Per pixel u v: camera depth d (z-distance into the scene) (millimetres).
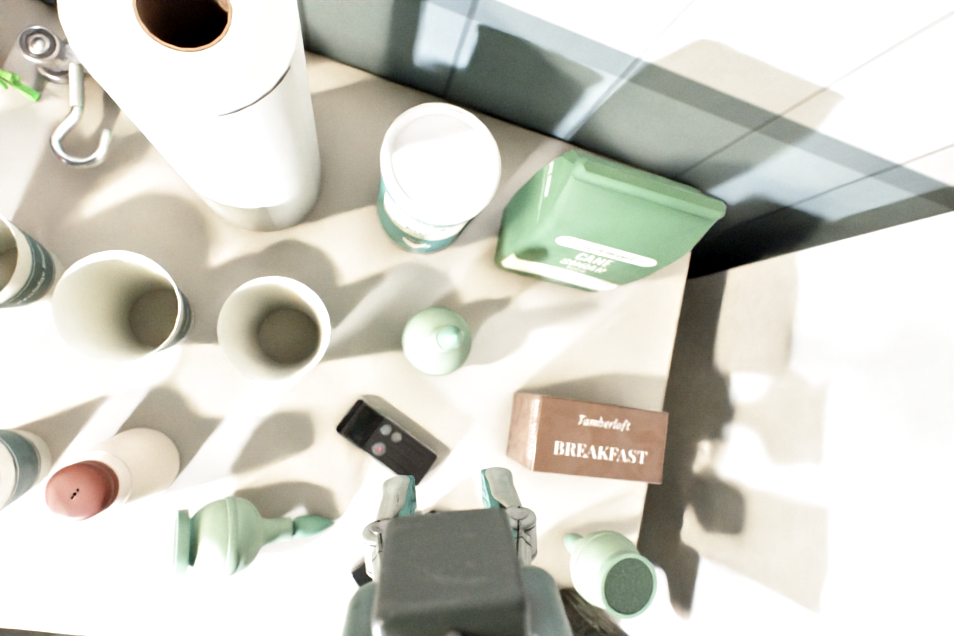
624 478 473
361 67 514
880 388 455
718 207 372
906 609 395
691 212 375
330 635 480
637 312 571
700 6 353
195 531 408
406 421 505
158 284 446
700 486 642
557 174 384
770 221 646
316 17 454
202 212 470
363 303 501
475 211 399
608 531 453
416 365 464
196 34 312
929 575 386
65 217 444
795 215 616
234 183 353
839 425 484
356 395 495
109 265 389
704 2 349
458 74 490
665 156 551
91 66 250
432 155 394
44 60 415
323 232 495
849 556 446
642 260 420
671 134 509
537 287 544
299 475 480
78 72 432
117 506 372
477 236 531
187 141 287
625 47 407
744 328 634
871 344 473
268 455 474
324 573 481
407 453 491
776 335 583
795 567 492
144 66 255
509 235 480
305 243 490
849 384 484
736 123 470
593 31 398
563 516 540
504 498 200
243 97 266
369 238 505
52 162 443
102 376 445
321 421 486
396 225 454
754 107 443
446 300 520
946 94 382
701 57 399
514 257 473
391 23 440
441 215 392
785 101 427
